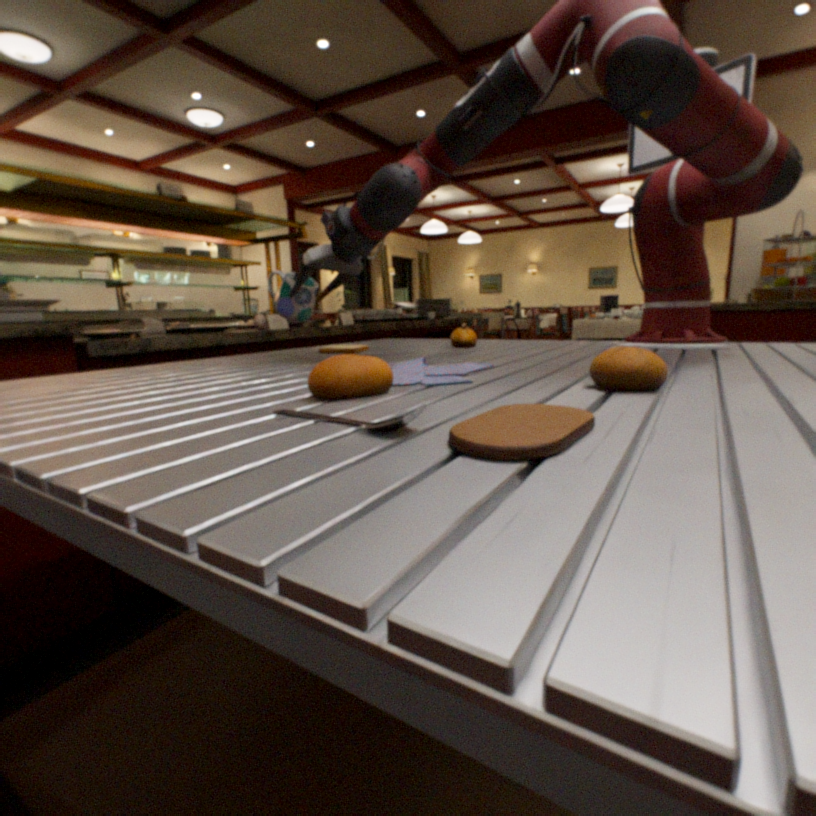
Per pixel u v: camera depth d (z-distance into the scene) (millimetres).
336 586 169
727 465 318
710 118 661
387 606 170
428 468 298
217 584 206
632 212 1043
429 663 148
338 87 4153
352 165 6039
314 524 219
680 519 215
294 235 2271
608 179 7391
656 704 116
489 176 6766
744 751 116
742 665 143
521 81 747
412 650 149
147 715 799
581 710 121
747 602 173
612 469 282
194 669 900
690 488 250
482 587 166
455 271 12448
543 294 11375
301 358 1027
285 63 3731
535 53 722
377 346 1319
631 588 163
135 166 5912
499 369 756
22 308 1137
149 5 2994
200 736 756
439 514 227
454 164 883
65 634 1196
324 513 231
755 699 131
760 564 176
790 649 133
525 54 730
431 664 147
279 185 6822
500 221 10789
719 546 190
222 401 539
